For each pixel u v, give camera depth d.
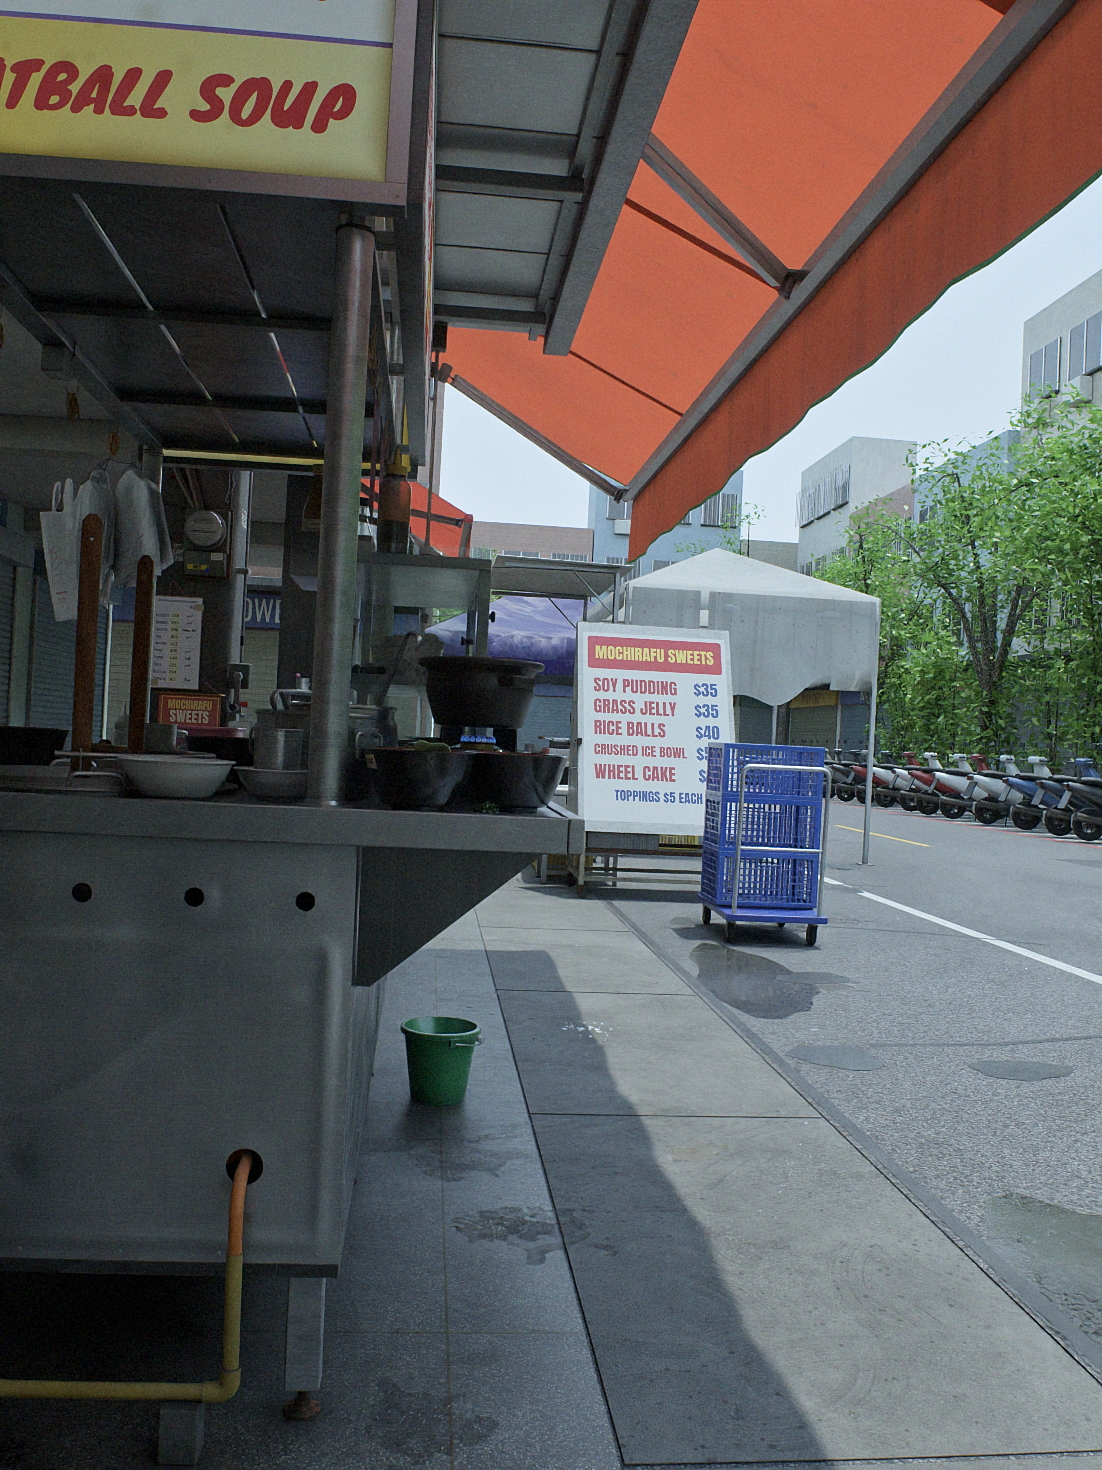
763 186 2.680
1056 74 1.772
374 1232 2.252
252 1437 1.565
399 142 1.581
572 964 5.097
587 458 5.455
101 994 1.564
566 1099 3.165
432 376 4.896
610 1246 2.243
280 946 1.582
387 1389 1.704
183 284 2.047
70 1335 1.799
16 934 1.550
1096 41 1.658
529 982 4.674
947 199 2.144
